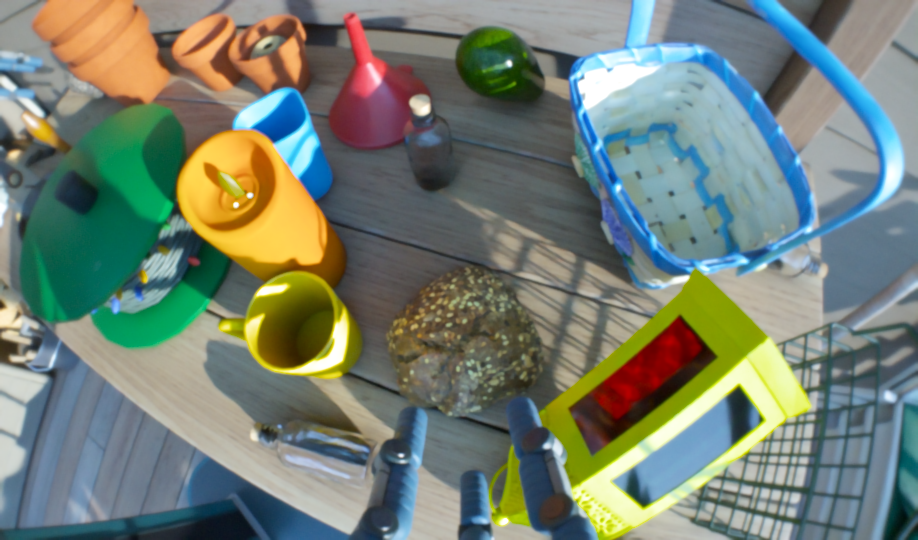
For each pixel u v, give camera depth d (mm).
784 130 321
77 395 1326
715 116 280
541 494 138
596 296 318
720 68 249
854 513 450
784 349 202
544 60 478
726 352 155
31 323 1246
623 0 325
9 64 392
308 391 320
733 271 306
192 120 470
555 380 298
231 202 250
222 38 410
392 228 365
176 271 351
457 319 282
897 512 359
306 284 290
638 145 352
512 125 391
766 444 248
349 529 275
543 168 368
